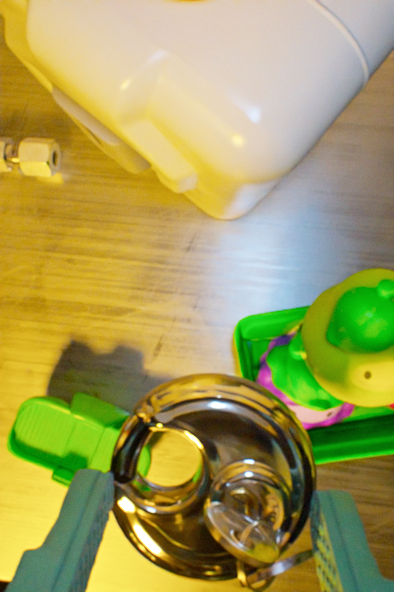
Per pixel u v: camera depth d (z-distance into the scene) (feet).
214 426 0.525
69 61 0.436
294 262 0.962
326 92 0.431
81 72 0.438
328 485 0.959
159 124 0.470
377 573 0.406
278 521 0.517
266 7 0.413
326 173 0.955
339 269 0.955
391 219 0.946
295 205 0.961
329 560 0.435
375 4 0.418
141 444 0.548
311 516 0.510
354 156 0.951
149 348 0.986
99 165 0.992
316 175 0.957
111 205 0.990
